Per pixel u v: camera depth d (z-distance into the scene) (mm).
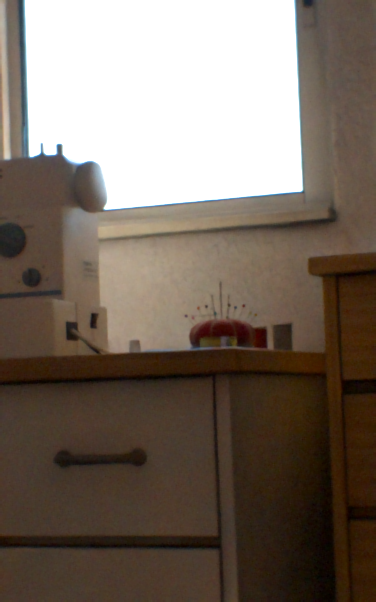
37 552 1681
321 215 2135
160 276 2262
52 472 1678
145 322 2268
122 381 1650
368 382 1703
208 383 1609
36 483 1686
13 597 1690
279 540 1730
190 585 1606
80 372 1640
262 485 1685
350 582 1683
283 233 2188
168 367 1599
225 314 2217
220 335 1816
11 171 1957
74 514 1665
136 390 1643
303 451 1841
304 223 2176
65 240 1922
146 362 1609
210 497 1602
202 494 1605
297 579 1786
